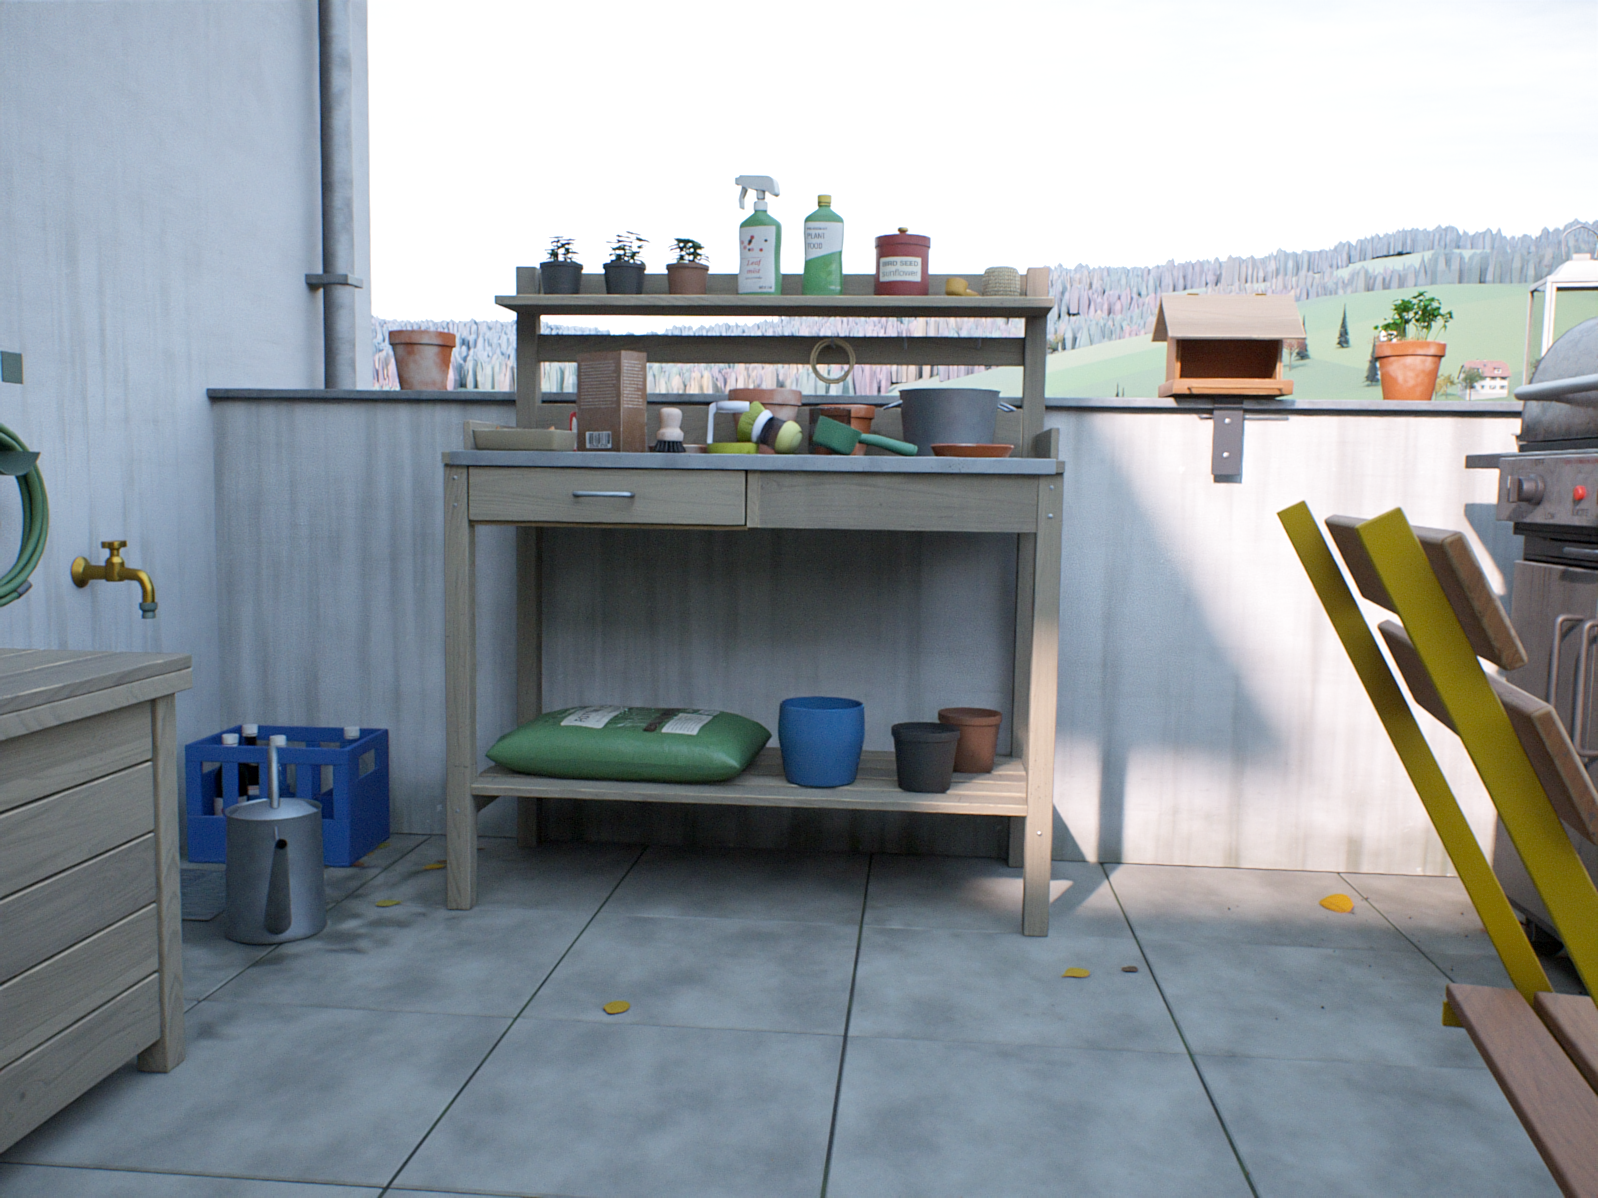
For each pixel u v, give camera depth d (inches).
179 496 114.97
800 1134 66.90
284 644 121.33
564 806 120.33
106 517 104.77
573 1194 60.93
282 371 132.78
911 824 117.58
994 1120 68.71
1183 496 112.83
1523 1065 32.81
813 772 100.59
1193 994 86.25
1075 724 115.44
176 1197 60.14
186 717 116.95
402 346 119.28
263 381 129.03
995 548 114.67
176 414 114.19
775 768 107.53
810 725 99.91
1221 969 90.85
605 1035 78.40
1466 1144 66.98
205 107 117.52
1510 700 24.73
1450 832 38.29
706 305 106.48
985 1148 65.80
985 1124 68.27
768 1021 80.87
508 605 119.08
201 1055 74.81
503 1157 64.14
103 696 64.63
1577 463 82.44
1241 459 112.11
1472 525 110.90
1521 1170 64.49
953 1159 64.68
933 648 115.96
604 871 111.18
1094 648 114.69
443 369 120.90
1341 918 102.10
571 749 101.51
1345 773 113.73
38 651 72.11
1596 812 23.23
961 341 111.00
